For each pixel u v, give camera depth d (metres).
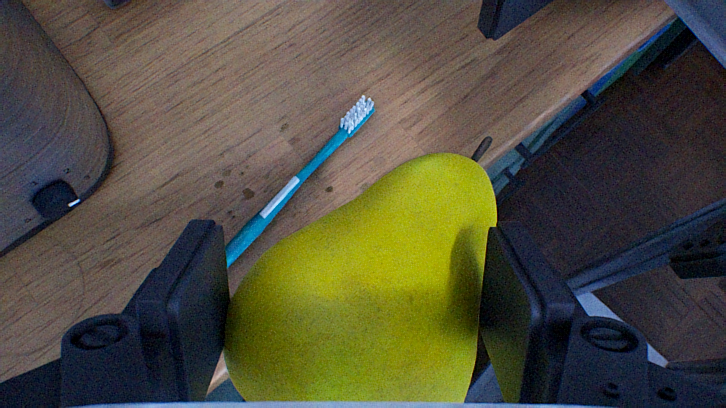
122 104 0.404
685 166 1.422
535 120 0.420
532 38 0.442
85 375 0.085
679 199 1.393
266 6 0.437
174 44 0.422
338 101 0.415
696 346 1.283
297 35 0.430
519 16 0.178
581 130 1.436
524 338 0.107
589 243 1.344
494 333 0.130
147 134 0.398
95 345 0.093
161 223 0.379
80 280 0.365
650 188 1.398
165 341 0.102
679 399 0.089
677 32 1.313
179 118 0.404
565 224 1.356
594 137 1.432
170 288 0.104
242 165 0.395
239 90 0.413
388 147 0.406
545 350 0.101
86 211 0.379
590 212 1.369
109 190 0.384
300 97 0.414
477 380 1.098
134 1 0.431
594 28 0.448
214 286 0.129
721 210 0.691
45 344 0.351
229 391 0.784
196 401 0.115
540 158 1.405
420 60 0.430
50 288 0.362
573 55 0.439
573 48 0.441
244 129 0.404
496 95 0.424
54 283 0.363
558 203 1.371
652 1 0.460
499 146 0.411
